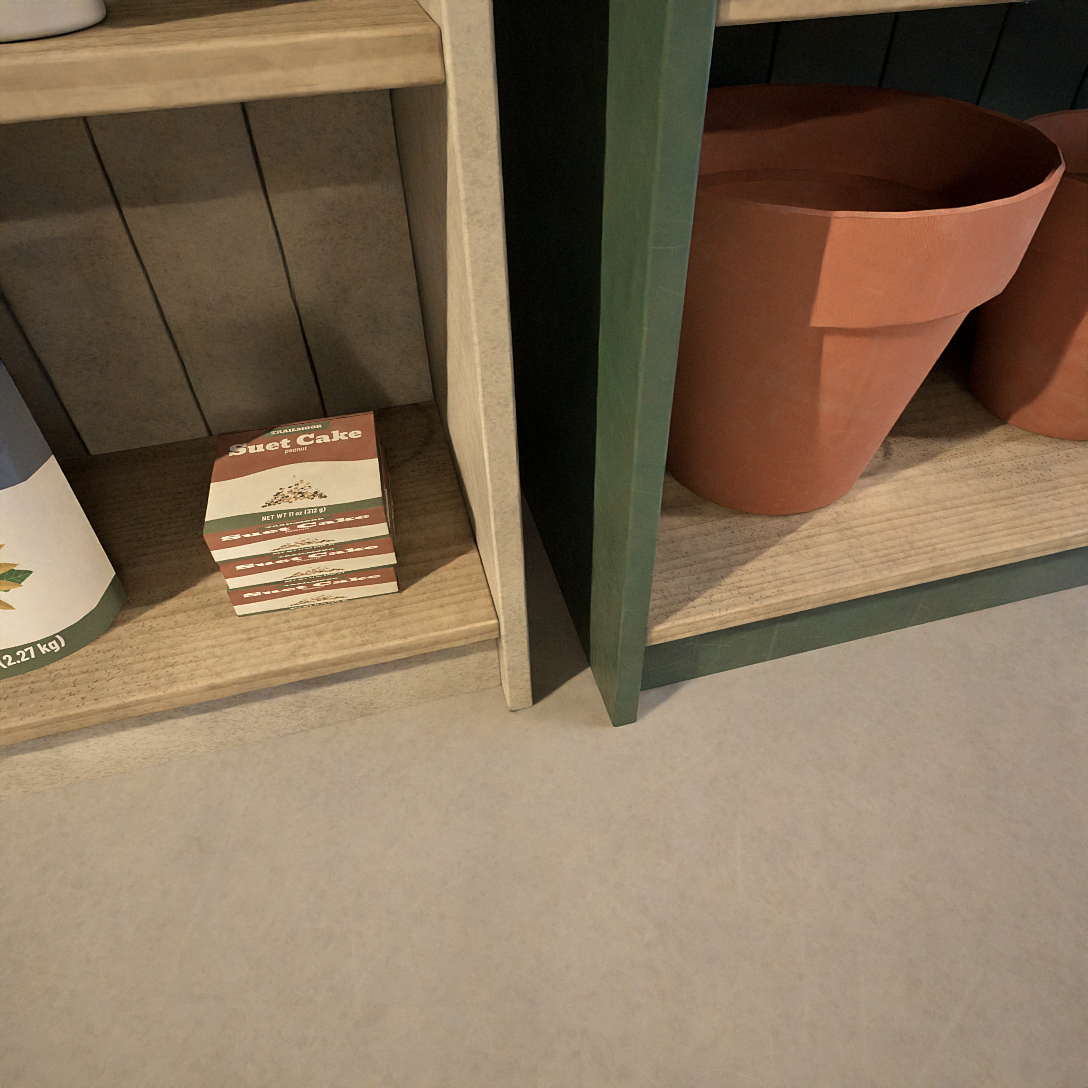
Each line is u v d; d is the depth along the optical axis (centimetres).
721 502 65.5
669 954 51.2
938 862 55.3
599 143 39.3
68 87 29.4
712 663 66.7
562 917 53.1
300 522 53.1
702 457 62.6
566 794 59.9
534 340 64.5
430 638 56.8
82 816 59.5
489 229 36.9
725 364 53.5
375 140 62.2
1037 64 72.4
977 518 64.5
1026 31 70.0
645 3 30.8
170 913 54.0
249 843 57.6
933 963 50.4
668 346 39.4
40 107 29.6
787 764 61.3
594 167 40.8
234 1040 48.2
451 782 60.8
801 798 59.1
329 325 71.7
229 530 52.2
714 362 54.0
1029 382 69.7
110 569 57.7
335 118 60.4
